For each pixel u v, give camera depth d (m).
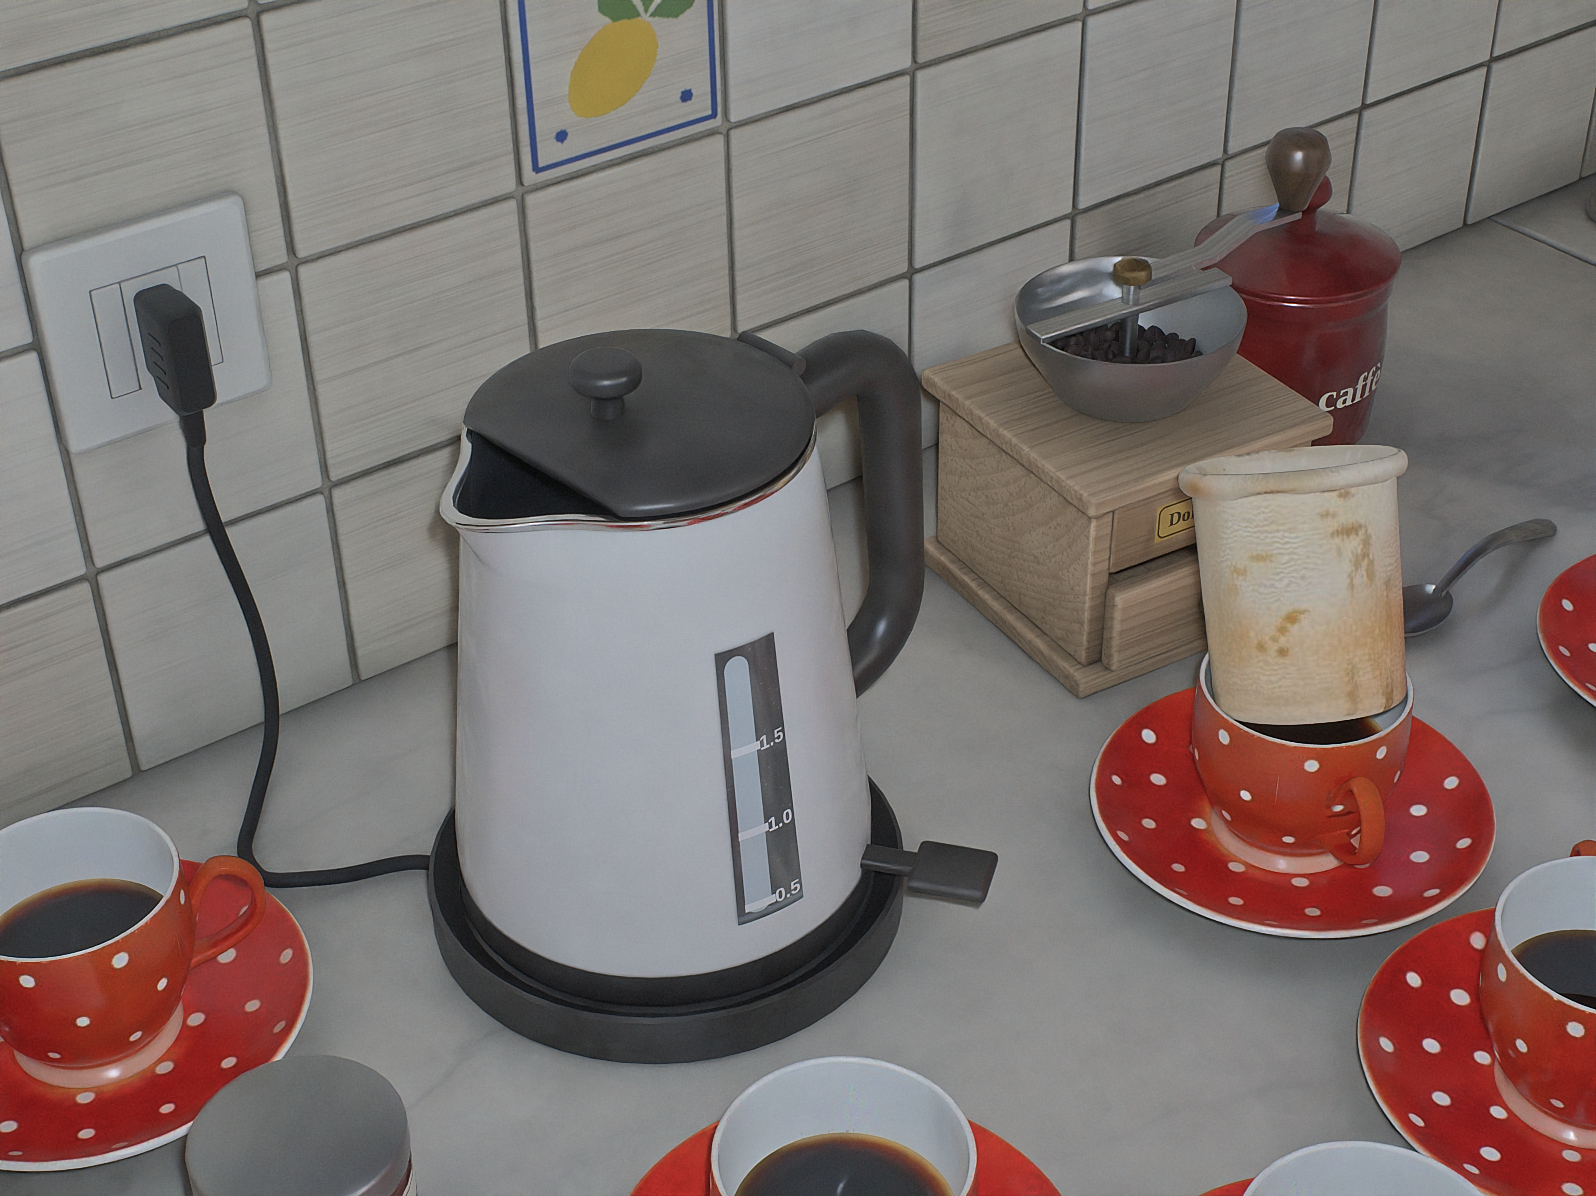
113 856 0.869
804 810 0.841
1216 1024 0.871
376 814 0.976
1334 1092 0.843
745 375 0.817
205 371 0.885
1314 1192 0.730
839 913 0.878
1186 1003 0.880
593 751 0.805
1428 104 1.312
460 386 1.004
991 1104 0.841
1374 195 1.320
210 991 0.880
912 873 0.880
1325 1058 0.857
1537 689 1.031
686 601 0.778
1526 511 1.144
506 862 0.848
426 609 1.048
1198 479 0.877
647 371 0.816
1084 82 1.144
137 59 0.851
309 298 0.940
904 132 1.089
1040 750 1.002
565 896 0.839
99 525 0.929
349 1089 0.756
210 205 0.888
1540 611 1.039
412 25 0.910
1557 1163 0.803
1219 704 0.900
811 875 0.856
